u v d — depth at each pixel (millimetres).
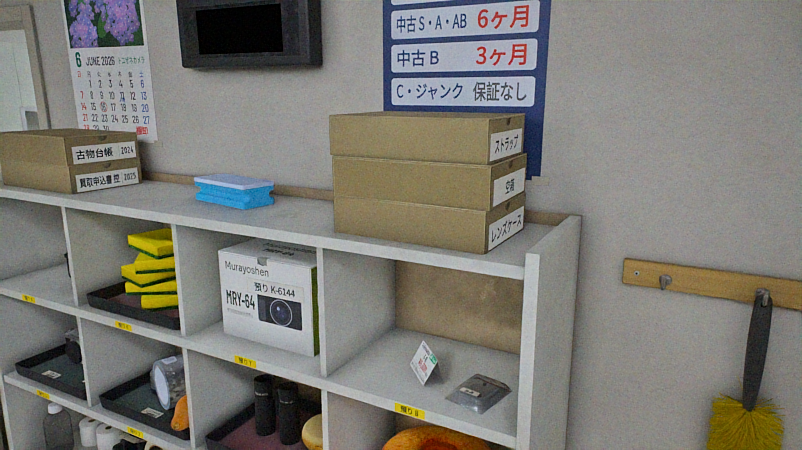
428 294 1073
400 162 803
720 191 814
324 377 929
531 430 760
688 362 882
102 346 1299
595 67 861
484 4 922
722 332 851
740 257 819
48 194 1209
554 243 760
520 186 871
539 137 921
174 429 1112
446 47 967
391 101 1039
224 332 1099
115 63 1382
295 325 1004
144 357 1401
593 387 964
